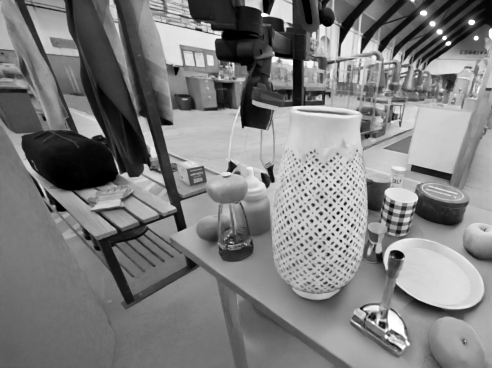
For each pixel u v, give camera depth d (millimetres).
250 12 406
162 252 1488
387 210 564
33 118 3535
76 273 811
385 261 464
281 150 3792
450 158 3046
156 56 995
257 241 517
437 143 3068
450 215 632
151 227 1709
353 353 319
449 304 400
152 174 1360
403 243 531
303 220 300
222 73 7356
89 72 926
